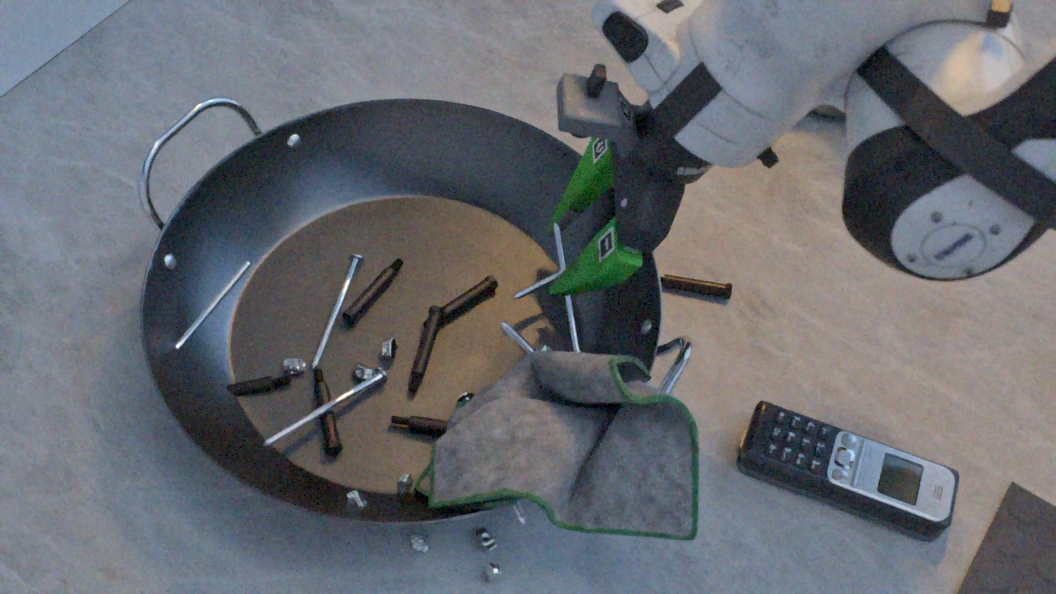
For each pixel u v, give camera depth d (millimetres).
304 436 727
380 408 743
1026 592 688
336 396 747
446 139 847
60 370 756
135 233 828
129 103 906
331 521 701
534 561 691
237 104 784
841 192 882
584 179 758
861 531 712
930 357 793
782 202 873
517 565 689
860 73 586
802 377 779
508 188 846
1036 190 505
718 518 713
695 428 614
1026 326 813
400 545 693
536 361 694
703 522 711
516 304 802
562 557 693
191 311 753
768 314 809
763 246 846
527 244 835
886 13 540
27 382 750
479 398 694
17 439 725
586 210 816
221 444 686
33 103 901
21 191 847
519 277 816
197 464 720
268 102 913
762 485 728
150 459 720
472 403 697
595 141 755
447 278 811
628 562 693
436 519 648
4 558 677
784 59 568
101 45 944
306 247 819
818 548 704
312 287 798
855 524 715
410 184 855
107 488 707
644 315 750
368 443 727
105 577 673
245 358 759
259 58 943
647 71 626
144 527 693
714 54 589
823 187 885
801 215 866
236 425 718
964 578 695
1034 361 795
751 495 724
